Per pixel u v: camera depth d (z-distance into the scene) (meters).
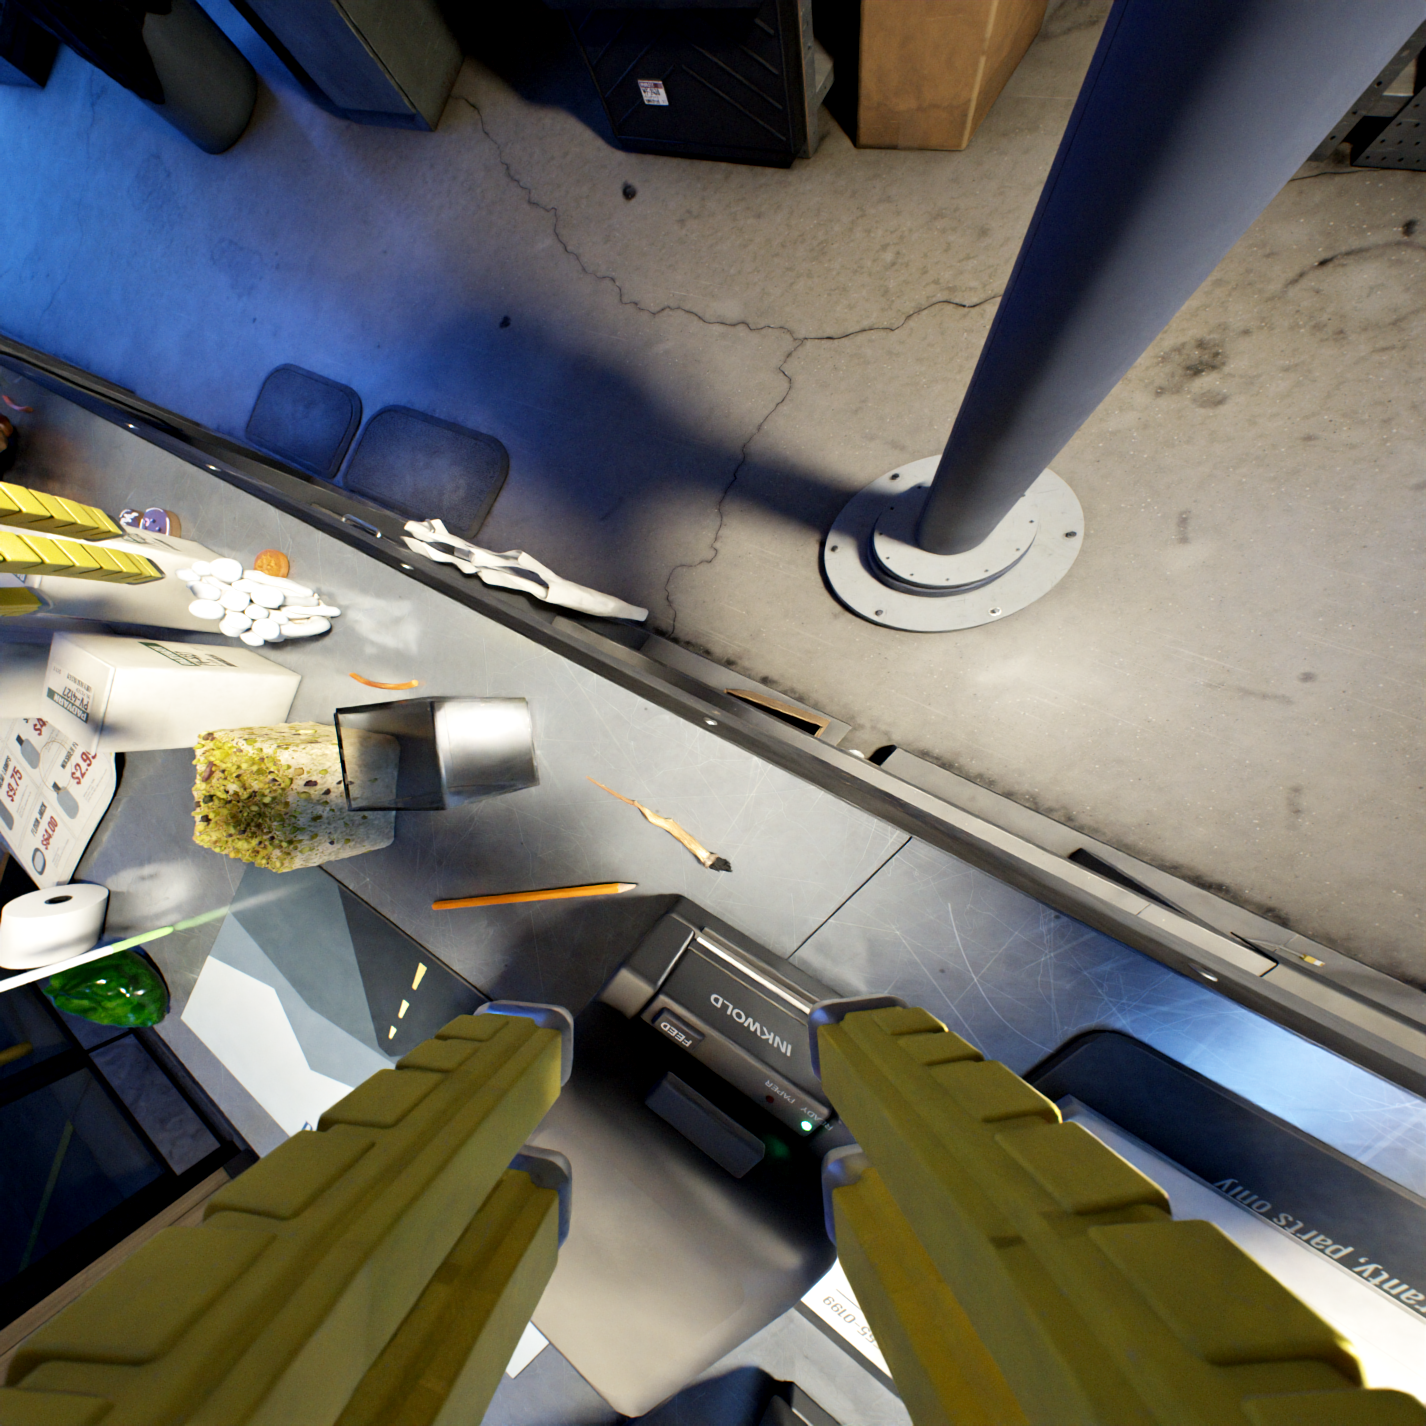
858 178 1.118
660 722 0.275
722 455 1.263
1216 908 0.883
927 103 0.986
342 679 0.367
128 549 0.337
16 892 2.560
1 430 0.521
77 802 0.513
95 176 2.253
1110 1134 0.198
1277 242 0.879
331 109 1.698
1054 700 1.033
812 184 1.153
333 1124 0.056
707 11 0.935
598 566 1.410
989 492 0.677
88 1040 2.374
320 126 1.721
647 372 1.326
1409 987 0.801
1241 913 0.871
